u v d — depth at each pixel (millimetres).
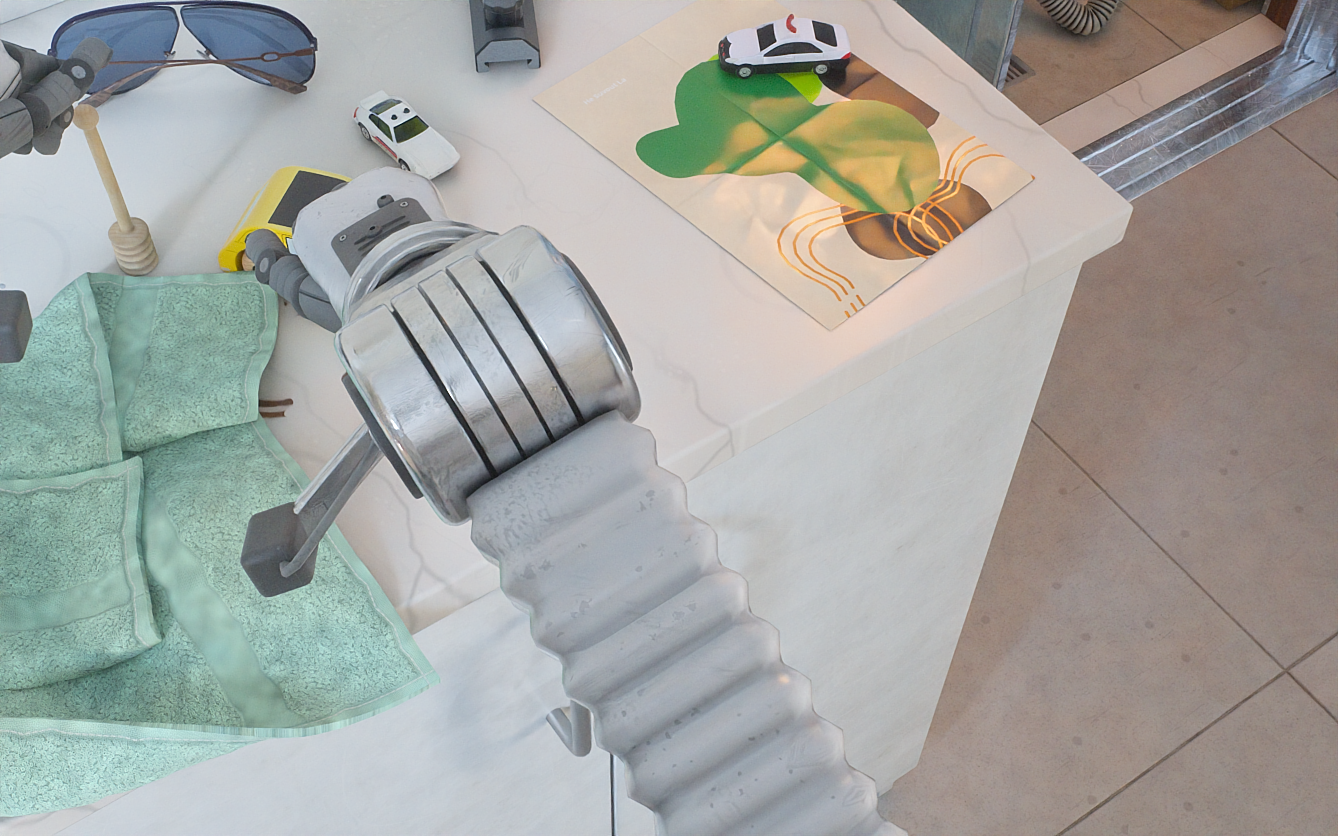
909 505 1088
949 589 1253
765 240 898
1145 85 2265
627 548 449
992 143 951
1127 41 2319
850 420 945
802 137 947
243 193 907
